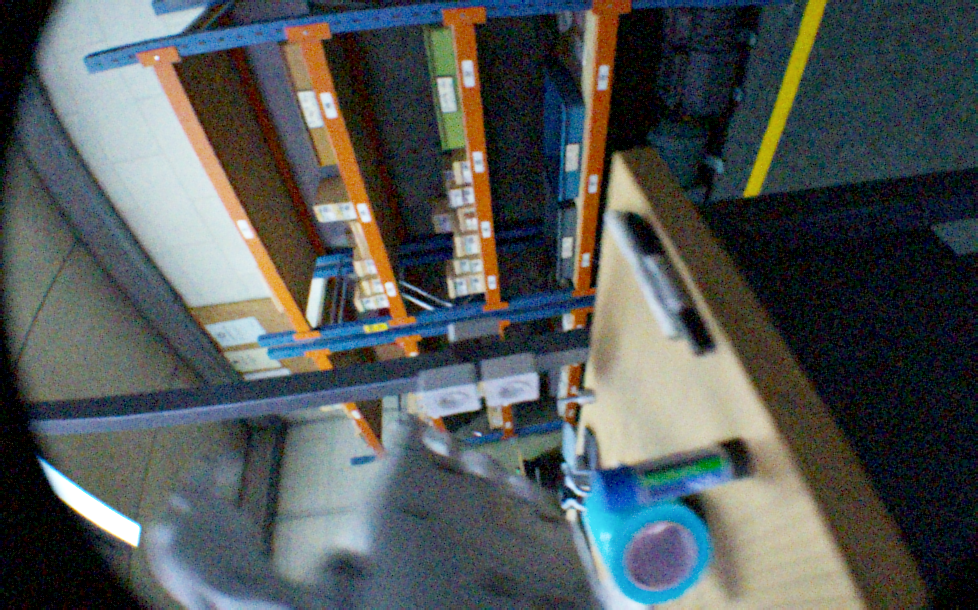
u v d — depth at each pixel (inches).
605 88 56.32
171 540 4.02
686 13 59.45
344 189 64.36
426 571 3.82
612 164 90.37
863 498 8.59
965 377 14.10
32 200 64.48
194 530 4.24
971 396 13.57
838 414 11.56
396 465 5.58
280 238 72.15
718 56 62.39
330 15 44.50
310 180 79.62
